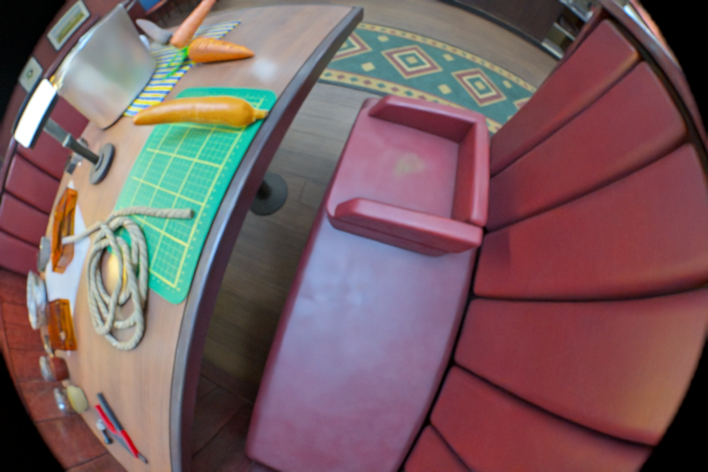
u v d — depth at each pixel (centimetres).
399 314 48.6
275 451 39.8
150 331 19.4
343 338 47.4
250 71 28.0
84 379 15.3
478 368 34.4
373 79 120.5
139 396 16.9
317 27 31.0
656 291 7.3
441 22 146.7
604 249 16.5
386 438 41.4
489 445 21.1
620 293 13.0
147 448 14.3
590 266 18.5
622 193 14.0
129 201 22.8
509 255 37.8
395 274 50.6
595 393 10.4
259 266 95.8
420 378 45.2
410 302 49.2
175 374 18.3
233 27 32.3
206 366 79.4
